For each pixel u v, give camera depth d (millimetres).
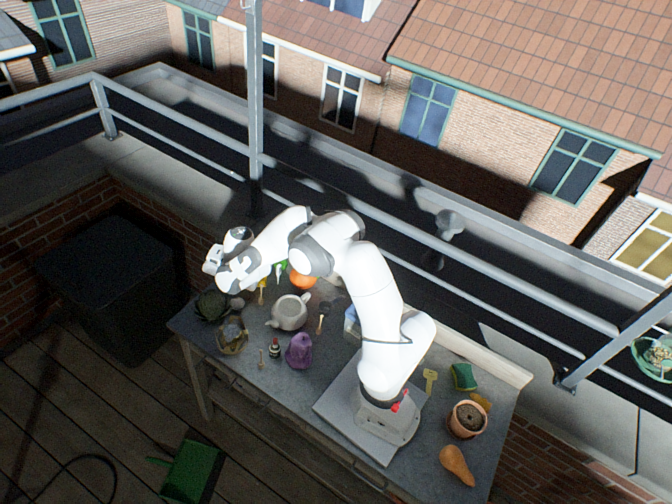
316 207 3239
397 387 1083
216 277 1224
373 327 949
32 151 3280
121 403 2035
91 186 2082
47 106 3580
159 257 1897
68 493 1759
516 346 1624
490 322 2673
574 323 2757
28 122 3483
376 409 1161
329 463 1688
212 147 3622
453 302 2750
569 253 3104
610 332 1286
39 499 1734
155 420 2001
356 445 1189
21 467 1803
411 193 3521
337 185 3467
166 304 2096
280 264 1470
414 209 3376
